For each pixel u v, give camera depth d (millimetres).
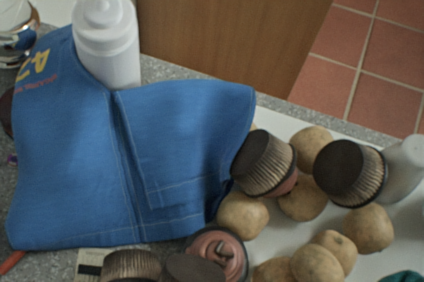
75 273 562
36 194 531
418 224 577
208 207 581
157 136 548
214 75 1502
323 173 528
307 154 567
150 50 1506
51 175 526
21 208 534
